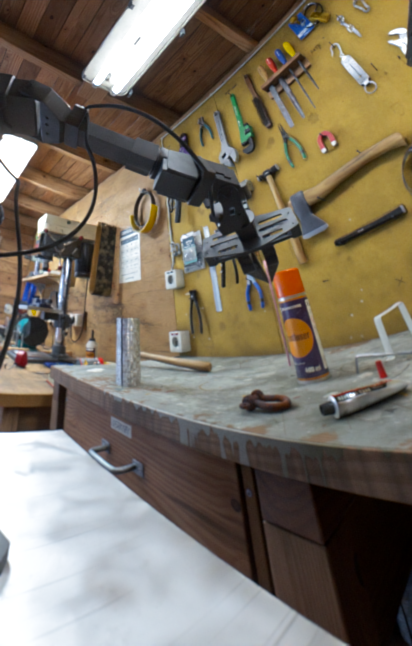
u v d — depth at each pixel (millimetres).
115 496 86
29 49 1279
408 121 491
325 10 885
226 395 243
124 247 1241
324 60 809
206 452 146
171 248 935
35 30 1327
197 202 290
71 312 1288
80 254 1321
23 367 643
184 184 292
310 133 739
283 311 325
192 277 806
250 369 355
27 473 102
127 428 228
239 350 504
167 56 1384
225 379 320
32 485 89
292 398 186
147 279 978
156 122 285
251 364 391
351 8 783
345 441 86
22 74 1493
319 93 774
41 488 87
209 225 889
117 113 1630
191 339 639
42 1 1238
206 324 639
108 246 1262
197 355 582
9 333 156
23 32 1336
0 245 2386
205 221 916
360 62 684
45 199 2421
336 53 776
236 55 1366
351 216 506
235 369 376
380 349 240
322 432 106
